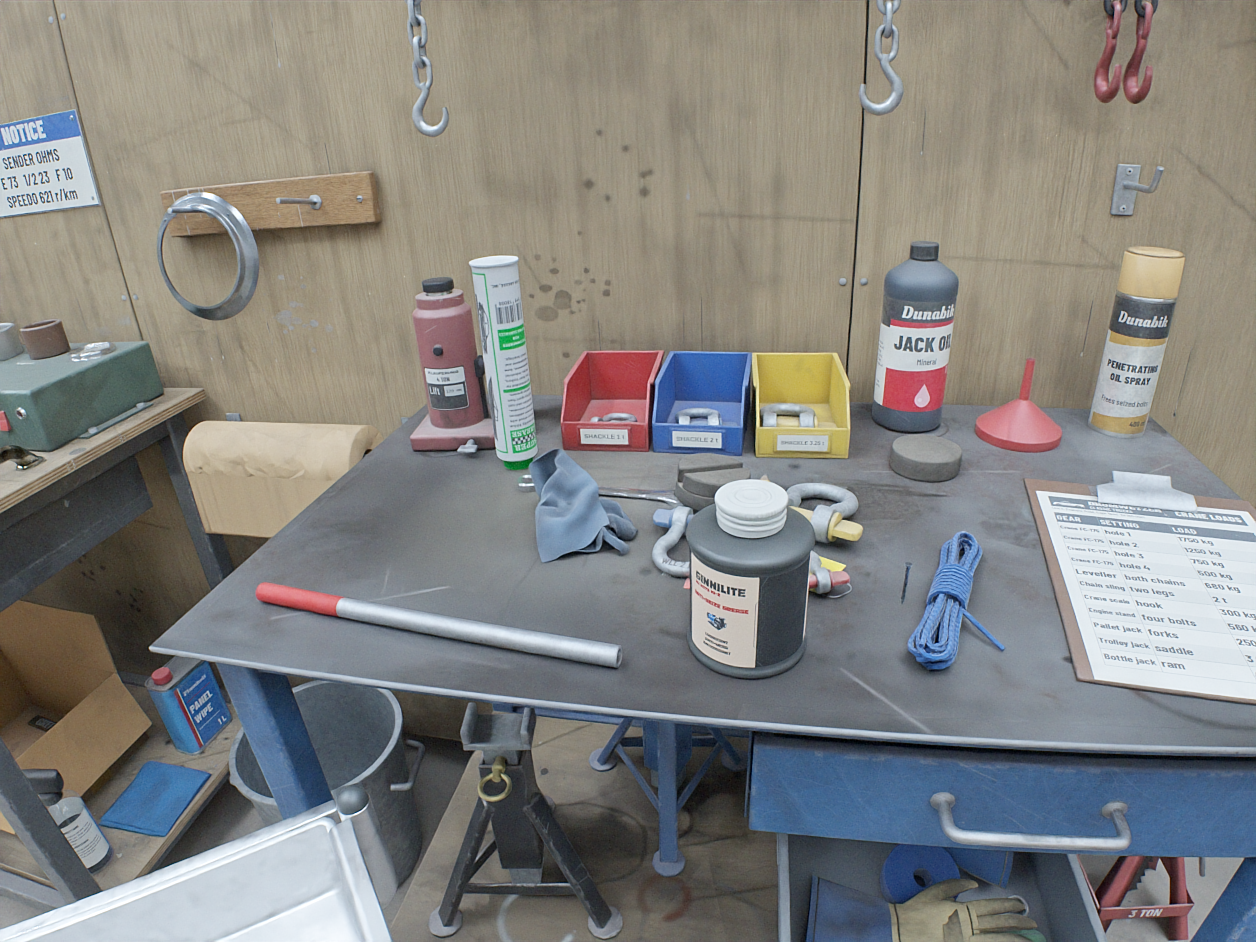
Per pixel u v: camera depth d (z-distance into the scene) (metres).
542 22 0.858
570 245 0.976
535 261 0.995
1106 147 0.794
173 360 1.189
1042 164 0.818
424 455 0.886
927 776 0.508
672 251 0.953
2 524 0.870
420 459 0.875
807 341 0.971
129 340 1.189
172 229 1.059
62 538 1.008
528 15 0.857
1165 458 0.773
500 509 0.752
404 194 0.987
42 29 0.971
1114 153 0.795
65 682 1.346
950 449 0.767
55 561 0.996
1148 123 0.773
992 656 0.509
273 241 1.056
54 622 1.274
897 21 0.784
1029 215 0.846
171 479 1.202
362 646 0.559
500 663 0.535
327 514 0.760
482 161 0.947
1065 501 0.693
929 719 0.460
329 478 1.029
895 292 0.814
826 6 0.792
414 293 1.050
